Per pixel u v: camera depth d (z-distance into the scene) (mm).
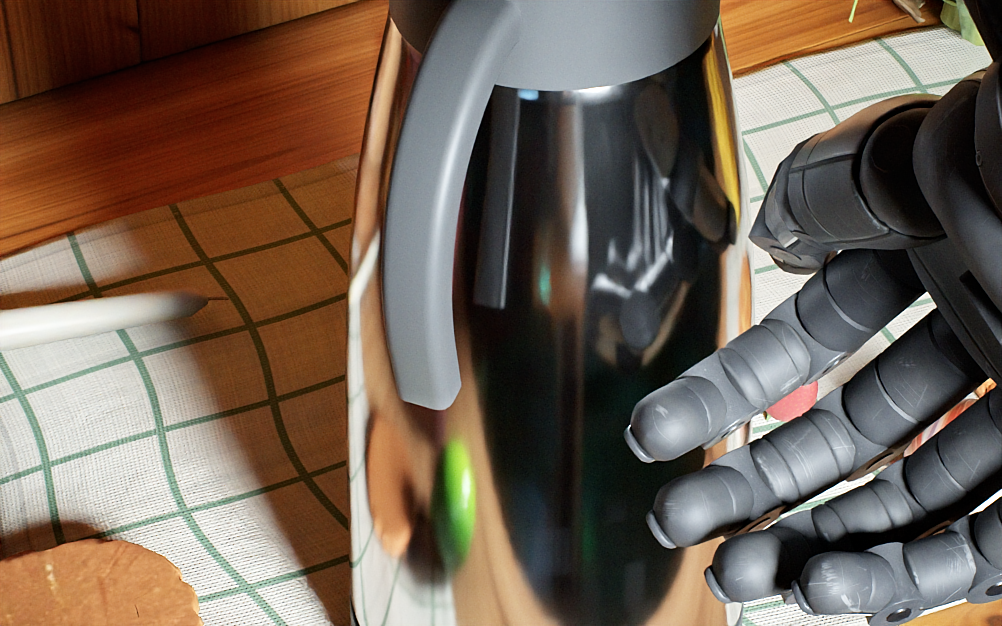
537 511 904
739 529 851
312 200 1226
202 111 1282
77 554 1025
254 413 1116
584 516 906
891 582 814
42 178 1242
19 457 1094
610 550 917
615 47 827
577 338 869
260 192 1231
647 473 904
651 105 843
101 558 1022
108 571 1017
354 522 966
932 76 1302
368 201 889
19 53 1275
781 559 825
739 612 993
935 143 706
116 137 1266
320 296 1173
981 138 674
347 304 927
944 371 834
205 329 1157
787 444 856
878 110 762
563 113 836
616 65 830
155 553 1020
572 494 901
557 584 921
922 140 718
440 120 802
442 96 803
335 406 1119
